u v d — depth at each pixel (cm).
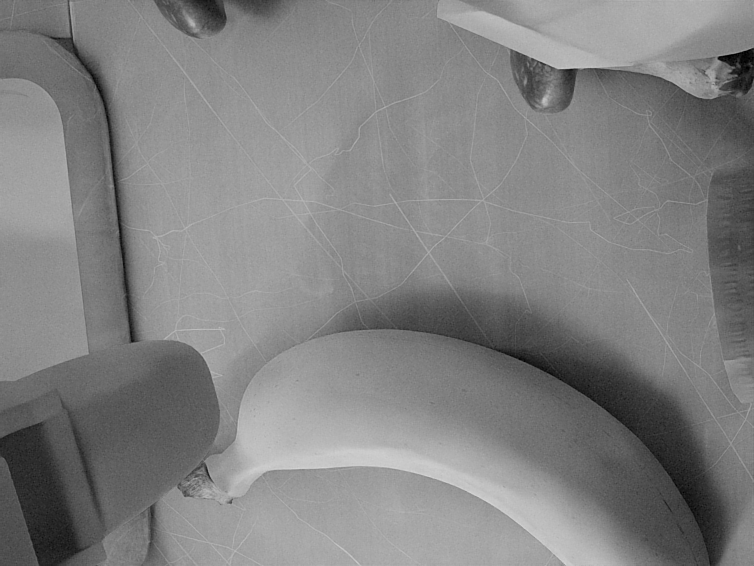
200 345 46.4
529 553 44.5
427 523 45.4
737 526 42.2
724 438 41.6
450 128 41.9
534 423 39.8
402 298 43.7
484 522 44.8
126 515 22.7
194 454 23.8
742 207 35.3
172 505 48.3
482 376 40.4
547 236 41.8
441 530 45.3
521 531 44.4
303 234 44.2
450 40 41.3
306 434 42.0
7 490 20.2
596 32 22.9
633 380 42.1
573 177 41.1
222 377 46.4
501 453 39.9
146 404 22.9
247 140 44.1
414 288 43.5
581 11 22.2
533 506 40.0
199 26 40.4
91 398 22.3
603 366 42.3
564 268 41.9
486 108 41.4
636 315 41.5
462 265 42.9
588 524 39.7
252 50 43.3
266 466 44.0
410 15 41.4
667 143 40.0
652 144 40.2
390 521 45.8
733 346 35.3
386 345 41.4
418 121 42.2
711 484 42.1
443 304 43.4
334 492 46.2
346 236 43.8
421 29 41.4
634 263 41.2
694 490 42.3
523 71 37.8
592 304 41.9
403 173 42.7
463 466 40.4
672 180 40.2
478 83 41.3
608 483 39.6
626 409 42.4
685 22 21.4
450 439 40.2
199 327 46.2
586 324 42.1
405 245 43.3
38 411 21.6
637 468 39.9
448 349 41.0
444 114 41.9
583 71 40.3
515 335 42.9
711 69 37.3
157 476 23.0
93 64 45.1
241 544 47.8
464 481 40.7
